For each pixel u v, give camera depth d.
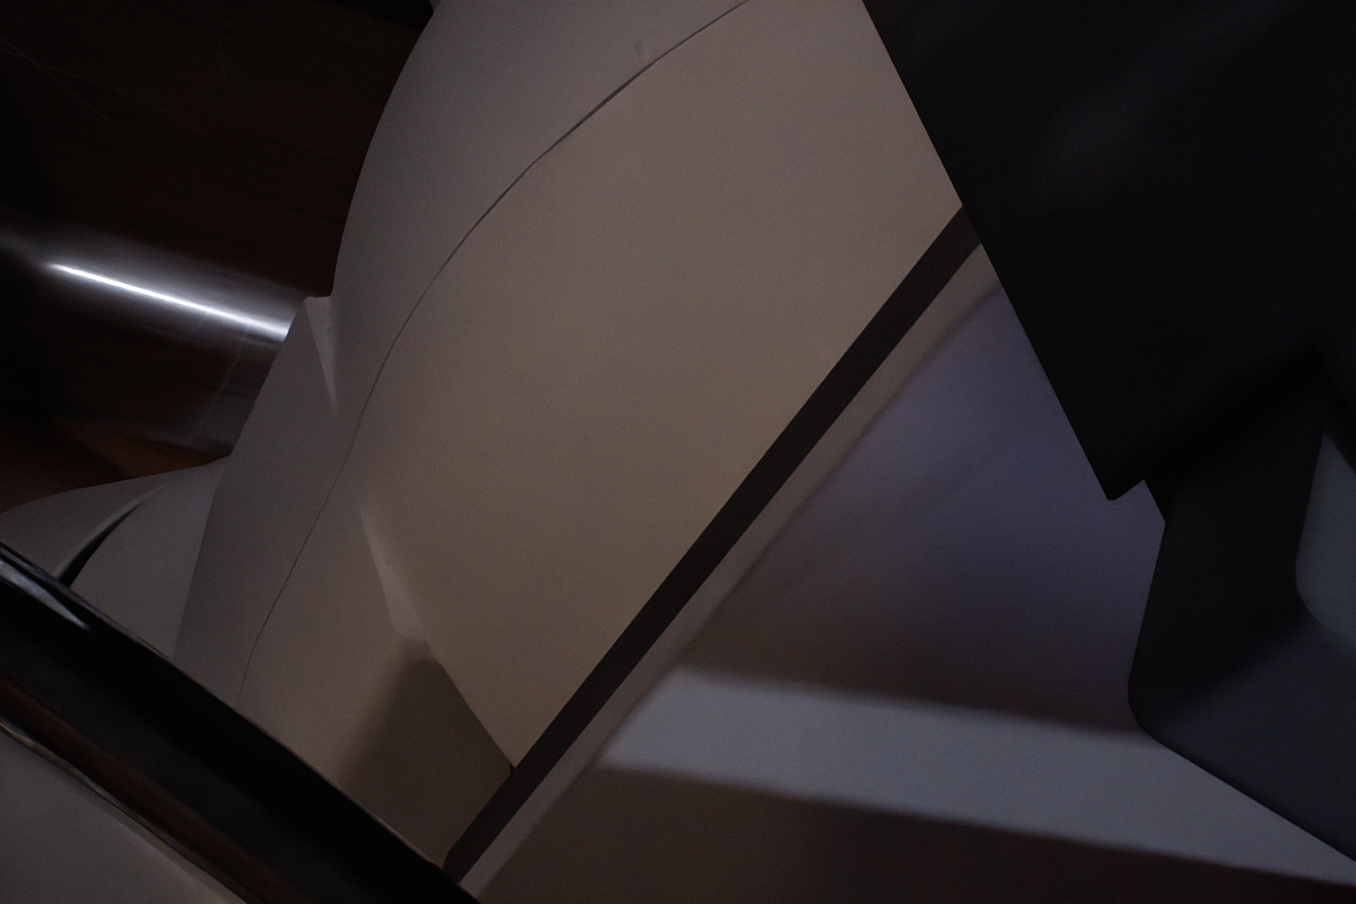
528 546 0.146
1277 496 0.077
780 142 0.140
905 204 0.137
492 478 0.147
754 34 0.142
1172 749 0.079
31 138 0.267
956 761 0.116
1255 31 0.077
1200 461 0.082
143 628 0.186
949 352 0.101
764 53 0.142
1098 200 0.082
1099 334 0.082
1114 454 0.083
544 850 0.127
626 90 0.145
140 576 0.190
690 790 0.121
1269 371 0.079
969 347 0.101
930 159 0.138
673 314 0.141
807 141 0.140
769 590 0.112
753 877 0.124
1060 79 0.082
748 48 0.142
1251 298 0.078
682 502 0.141
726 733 0.118
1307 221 0.077
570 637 0.145
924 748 0.116
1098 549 0.106
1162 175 0.080
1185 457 0.083
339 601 0.159
